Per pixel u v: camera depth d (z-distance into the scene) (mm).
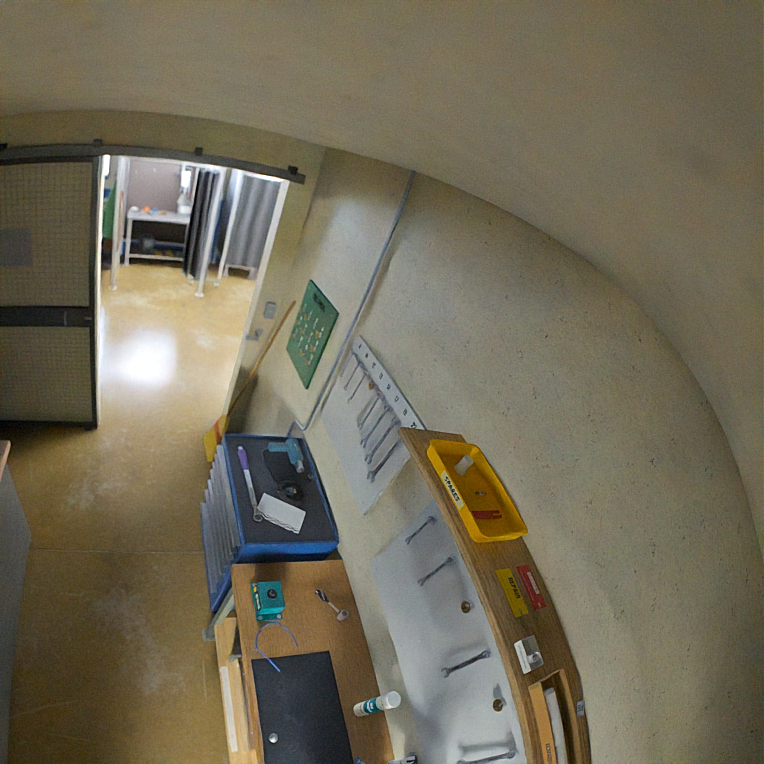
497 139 177
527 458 783
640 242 107
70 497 2743
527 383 769
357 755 1144
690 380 256
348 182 1520
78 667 2002
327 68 197
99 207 1899
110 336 4229
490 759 690
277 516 1729
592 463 583
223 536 1852
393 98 221
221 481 1971
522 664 555
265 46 176
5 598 1807
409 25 59
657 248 77
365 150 1002
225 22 131
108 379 3695
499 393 870
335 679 1332
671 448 346
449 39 53
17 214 1842
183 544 2647
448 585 1032
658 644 315
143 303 4905
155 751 1772
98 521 2654
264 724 1197
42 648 2031
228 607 1840
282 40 151
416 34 67
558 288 614
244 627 1435
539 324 702
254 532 1656
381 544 1430
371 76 178
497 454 887
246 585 1555
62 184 1752
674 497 338
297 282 2221
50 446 3025
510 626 617
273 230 2146
